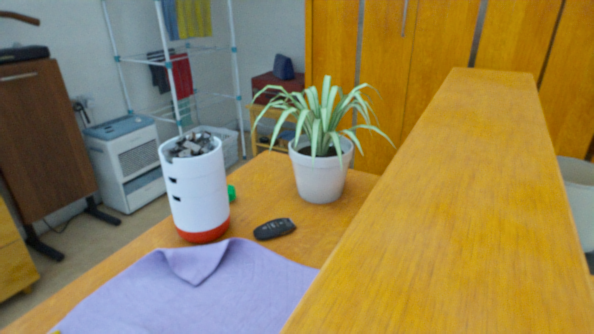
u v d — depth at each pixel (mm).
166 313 482
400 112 1869
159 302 499
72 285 532
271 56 2827
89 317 478
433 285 212
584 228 664
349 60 1887
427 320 190
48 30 1758
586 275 219
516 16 1465
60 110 1692
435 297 204
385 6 1691
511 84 642
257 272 551
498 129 442
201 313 482
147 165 2085
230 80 3086
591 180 728
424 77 1738
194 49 2639
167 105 2519
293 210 705
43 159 1670
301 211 702
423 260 232
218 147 564
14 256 1412
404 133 1907
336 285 213
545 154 375
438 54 1665
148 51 2290
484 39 1552
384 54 1786
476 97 570
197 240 600
